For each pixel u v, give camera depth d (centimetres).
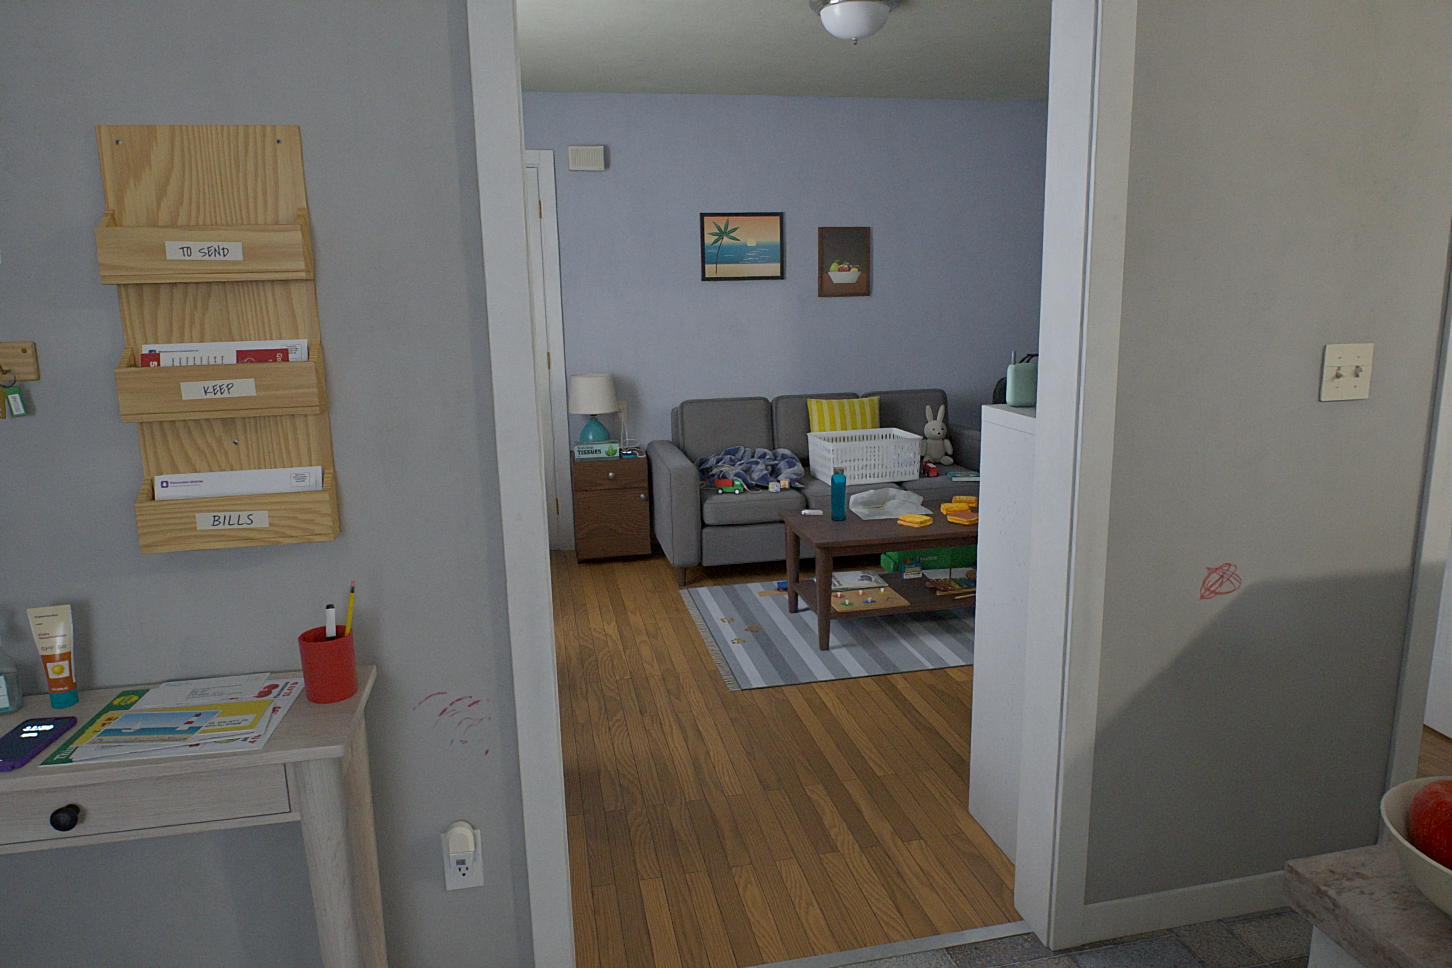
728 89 484.9
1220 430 187.9
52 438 145.4
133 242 137.1
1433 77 182.7
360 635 160.9
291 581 156.9
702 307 517.0
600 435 495.5
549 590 166.2
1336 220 184.3
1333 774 211.2
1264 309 184.7
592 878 231.7
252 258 140.8
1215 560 193.6
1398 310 191.2
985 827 247.6
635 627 403.9
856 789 270.1
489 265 152.3
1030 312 557.0
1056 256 183.5
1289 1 173.5
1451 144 186.4
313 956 170.1
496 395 156.4
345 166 146.6
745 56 415.8
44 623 143.5
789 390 536.0
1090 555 185.4
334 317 150.5
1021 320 556.8
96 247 136.3
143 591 152.4
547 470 516.9
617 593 449.6
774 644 379.7
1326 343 189.2
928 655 364.8
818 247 522.6
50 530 147.8
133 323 143.9
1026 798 208.5
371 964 163.3
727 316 520.8
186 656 155.7
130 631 153.1
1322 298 187.0
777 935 209.7
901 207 529.1
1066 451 184.4
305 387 145.8
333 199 147.2
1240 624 197.9
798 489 475.4
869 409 508.6
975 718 249.6
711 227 508.2
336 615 159.4
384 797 167.2
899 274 536.2
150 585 152.4
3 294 140.3
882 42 396.3
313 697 144.9
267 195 144.3
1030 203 544.1
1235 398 187.2
